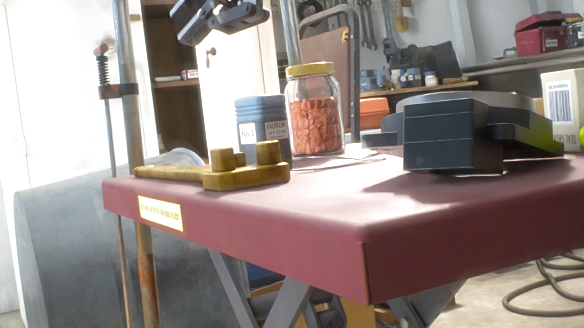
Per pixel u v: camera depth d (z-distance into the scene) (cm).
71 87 245.8
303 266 43.3
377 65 366.2
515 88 301.5
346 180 60.0
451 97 52.0
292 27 117.5
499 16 405.3
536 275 248.3
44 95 241.6
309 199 50.0
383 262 37.4
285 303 70.4
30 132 239.7
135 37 256.1
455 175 53.3
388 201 44.5
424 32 380.1
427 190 47.6
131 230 134.7
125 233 134.0
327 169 73.0
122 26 104.2
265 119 74.1
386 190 50.1
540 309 210.3
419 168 49.3
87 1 247.8
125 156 255.2
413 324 89.9
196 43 67.2
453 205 40.2
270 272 232.4
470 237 40.2
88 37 248.2
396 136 53.7
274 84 282.9
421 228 38.5
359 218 39.1
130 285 130.0
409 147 50.0
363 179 59.2
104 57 104.6
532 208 42.4
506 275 252.8
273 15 337.4
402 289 38.0
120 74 104.9
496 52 404.8
